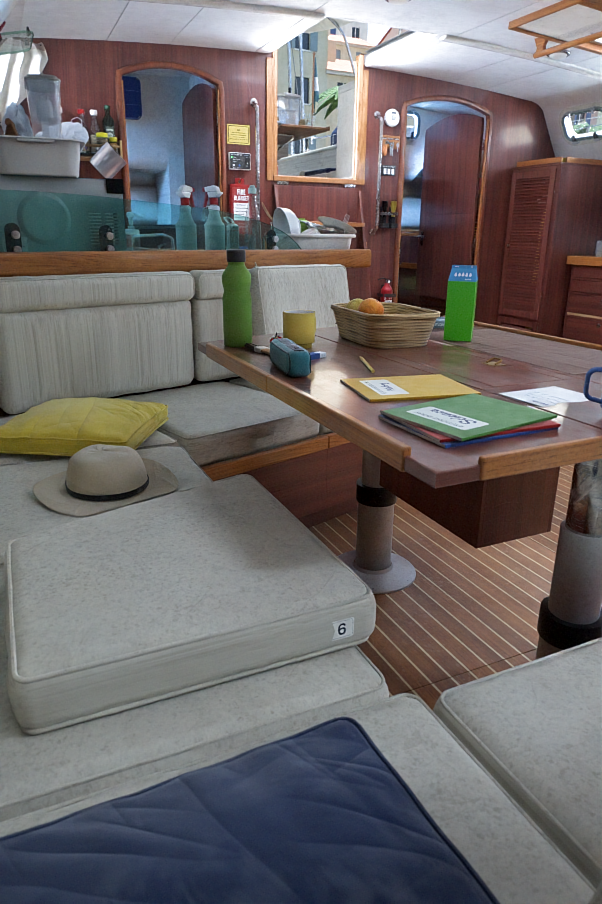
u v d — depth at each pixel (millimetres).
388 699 814
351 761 607
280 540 1012
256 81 3768
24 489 1430
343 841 504
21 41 3233
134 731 745
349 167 4816
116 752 716
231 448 1941
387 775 596
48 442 1612
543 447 856
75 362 2063
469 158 4684
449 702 808
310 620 842
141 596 847
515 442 913
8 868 505
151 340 2226
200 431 1883
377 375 1337
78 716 743
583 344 1730
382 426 983
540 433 955
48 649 748
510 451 837
